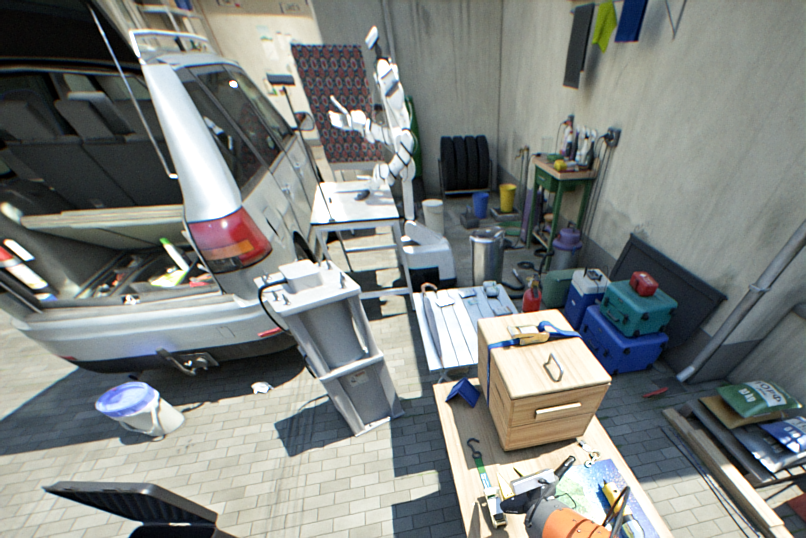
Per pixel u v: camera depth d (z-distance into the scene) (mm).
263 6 5864
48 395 2105
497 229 2344
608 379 682
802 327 1754
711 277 1889
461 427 928
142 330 1652
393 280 3199
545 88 3210
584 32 2282
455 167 4520
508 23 3685
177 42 1782
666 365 2360
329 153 3272
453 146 4525
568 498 782
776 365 1924
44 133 1543
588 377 683
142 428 1810
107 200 1834
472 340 1314
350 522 1556
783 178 1447
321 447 1848
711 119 1701
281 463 1774
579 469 837
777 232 1514
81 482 1032
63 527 1528
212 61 1958
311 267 1262
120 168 1719
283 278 1240
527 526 460
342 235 3965
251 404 2067
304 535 1512
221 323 1721
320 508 1602
